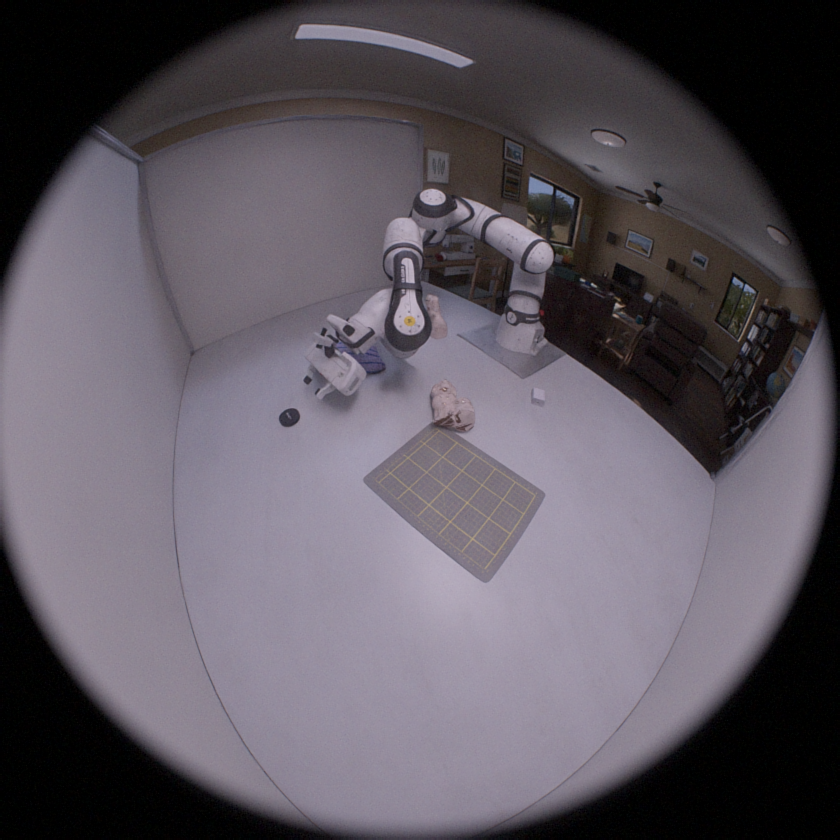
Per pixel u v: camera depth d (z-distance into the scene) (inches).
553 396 26.14
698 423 70.06
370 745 5.63
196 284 29.08
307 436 22.06
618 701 5.06
